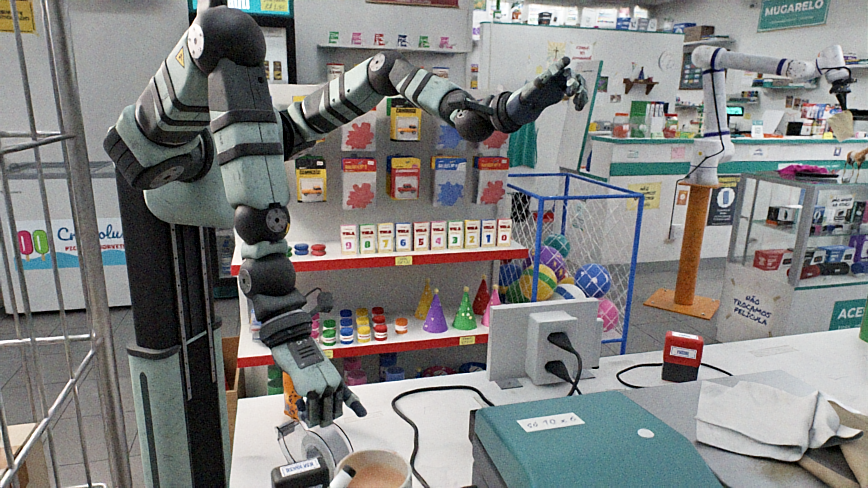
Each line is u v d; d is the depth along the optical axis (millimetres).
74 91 740
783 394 790
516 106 848
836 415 713
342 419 842
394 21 4155
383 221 2279
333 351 2022
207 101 745
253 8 3290
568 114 4786
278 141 697
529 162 6340
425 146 2245
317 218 2204
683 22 8792
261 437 794
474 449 668
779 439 680
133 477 2028
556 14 6013
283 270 688
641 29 6320
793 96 6980
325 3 3999
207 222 1014
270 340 665
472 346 2544
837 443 676
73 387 709
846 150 4738
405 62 1086
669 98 6641
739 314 3130
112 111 3819
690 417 750
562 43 6111
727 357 1074
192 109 746
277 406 873
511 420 619
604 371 1008
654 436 582
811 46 6718
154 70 3822
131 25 3718
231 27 655
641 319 3579
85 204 776
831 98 6509
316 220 2205
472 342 2167
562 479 522
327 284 2285
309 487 596
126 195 1083
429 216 2326
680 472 543
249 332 2000
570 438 579
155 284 1125
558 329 921
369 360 2424
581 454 549
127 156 842
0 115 3654
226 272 3753
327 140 2136
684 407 774
